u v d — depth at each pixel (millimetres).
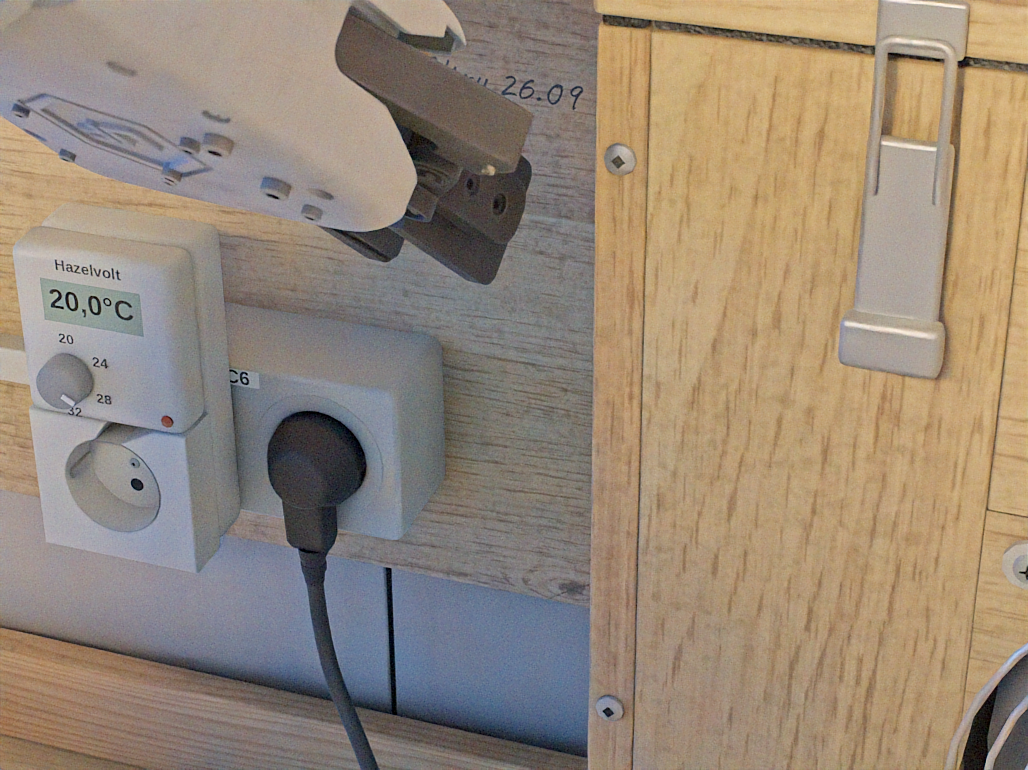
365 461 832
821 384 492
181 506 811
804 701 534
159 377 786
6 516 997
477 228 504
